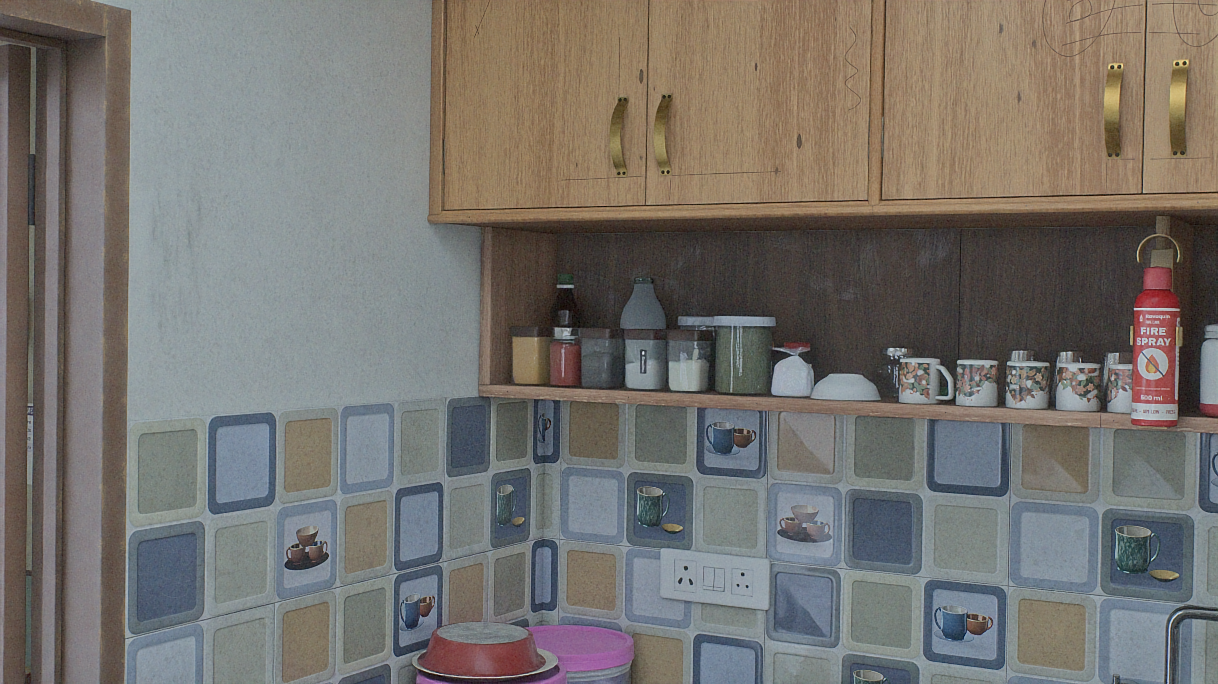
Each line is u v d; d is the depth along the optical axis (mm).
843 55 2288
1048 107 2138
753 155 2364
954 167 2205
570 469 3003
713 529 2849
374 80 2522
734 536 2827
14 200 2049
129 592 2060
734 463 2826
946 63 2210
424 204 2656
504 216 2582
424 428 2664
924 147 2227
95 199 2011
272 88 2300
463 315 2773
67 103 2036
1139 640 2468
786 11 2334
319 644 2422
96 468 2015
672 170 2434
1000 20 2170
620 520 2947
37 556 2073
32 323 3787
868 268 2692
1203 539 2417
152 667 2103
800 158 2325
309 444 2389
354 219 2484
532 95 2565
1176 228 2257
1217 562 2408
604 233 2966
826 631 2738
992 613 2588
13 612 2063
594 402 2975
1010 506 2570
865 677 2702
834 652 2730
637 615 2930
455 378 2755
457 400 2749
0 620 2057
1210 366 2183
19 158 2053
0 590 2057
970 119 2193
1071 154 2122
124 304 2038
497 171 2602
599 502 2972
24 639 2077
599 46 2499
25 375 2068
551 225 2728
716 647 2848
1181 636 2436
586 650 2780
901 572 2666
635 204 2468
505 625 2674
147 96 2076
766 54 2351
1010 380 2337
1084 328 2507
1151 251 2209
